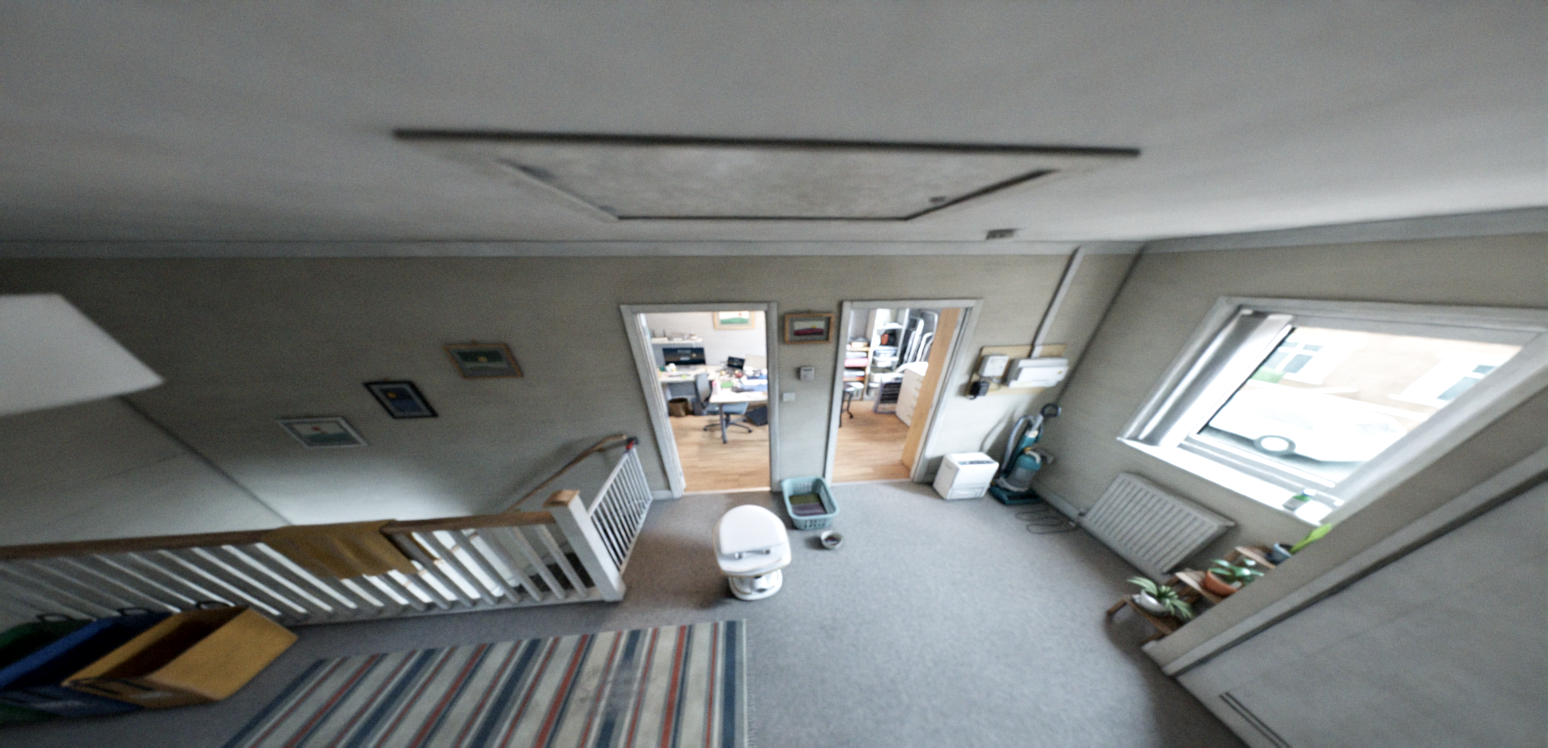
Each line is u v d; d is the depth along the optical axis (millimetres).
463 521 1473
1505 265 1041
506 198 743
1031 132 419
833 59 274
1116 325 2135
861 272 1899
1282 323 1556
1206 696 1417
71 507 1752
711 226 1187
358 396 2042
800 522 2353
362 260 1644
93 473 1817
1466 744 893
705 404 4339
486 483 2530
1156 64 285
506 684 1525
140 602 1590
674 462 2622
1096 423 2303
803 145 442
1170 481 1917
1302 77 305
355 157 485
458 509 2656
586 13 224
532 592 1835
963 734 1349
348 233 1286
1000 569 2101
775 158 471
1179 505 1811
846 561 2169
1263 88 323
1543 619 794
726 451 3544
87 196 694
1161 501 1891
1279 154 506
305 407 2050
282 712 1433
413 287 1732
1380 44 262
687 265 1794
